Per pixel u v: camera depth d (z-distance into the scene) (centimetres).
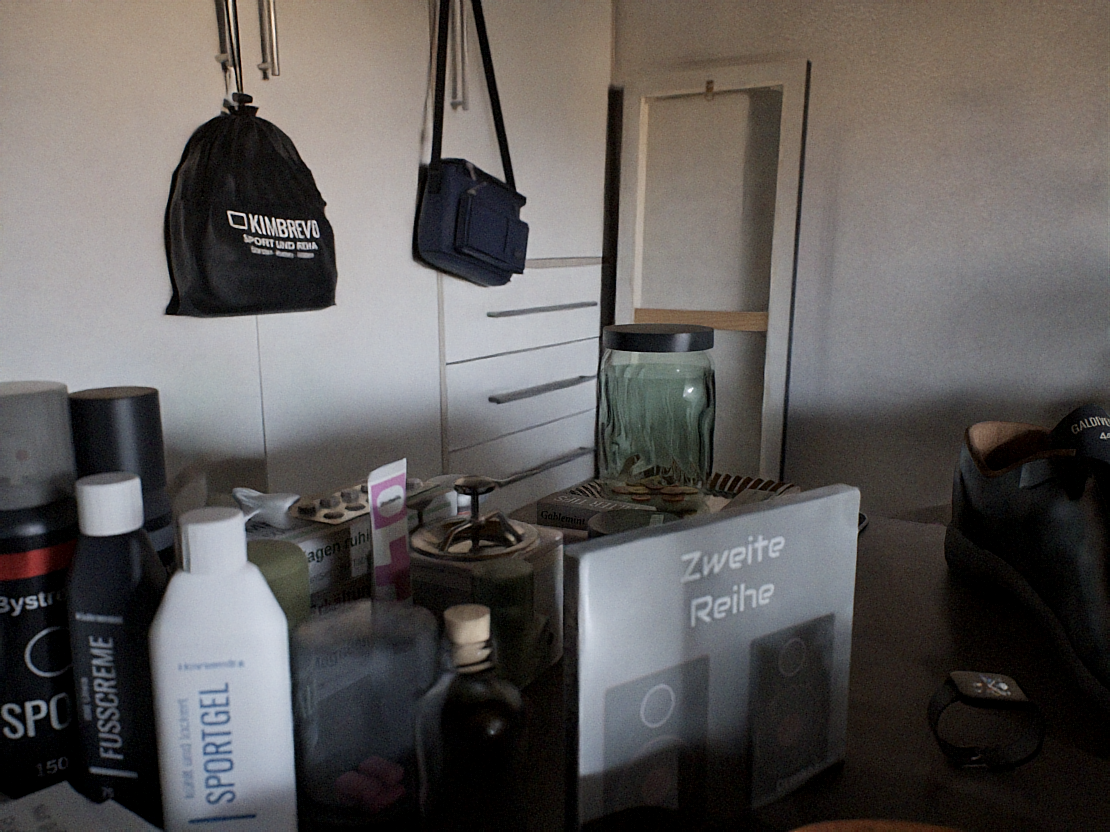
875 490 195.9
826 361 197.0
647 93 202.8
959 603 58.5
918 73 178.6
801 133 187.6
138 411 39.8
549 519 71.0
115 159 114.0
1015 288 175.6
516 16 178.5
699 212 203.6
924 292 184.3
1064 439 53.0
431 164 156.5
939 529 73.2
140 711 35.4
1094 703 45.3
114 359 116.4
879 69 182.2
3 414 106.0
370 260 152.0
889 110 182.4
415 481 53.5
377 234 152.8
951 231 179.9
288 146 126.7
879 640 53.1
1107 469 50.3
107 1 111.4
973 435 62.0
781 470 198.2
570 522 70.1
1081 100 165.5
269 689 32.9
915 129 180.5
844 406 196.5
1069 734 43.3
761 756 37.1
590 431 218.9
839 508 37.4
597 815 32.4
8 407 106.3
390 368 158.6
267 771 33.4
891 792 38.7
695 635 33.8
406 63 154.6
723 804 36.2
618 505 70.0
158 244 119.8
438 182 155.9
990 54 171.8
